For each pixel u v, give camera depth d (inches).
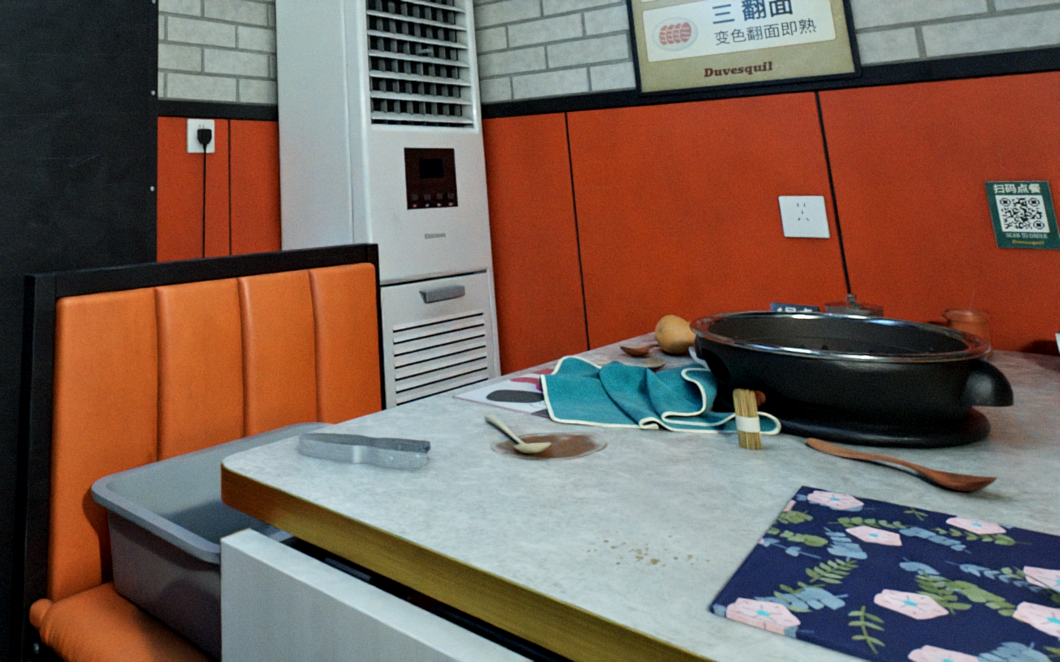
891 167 66.50
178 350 60.11
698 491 34.28
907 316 64.56
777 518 30.99
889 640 22.81
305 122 88.93
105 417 55.51
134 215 63.18
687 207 78.00
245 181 88.64
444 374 83.67
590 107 86.40
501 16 96.26
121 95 64.29
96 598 50.58
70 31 62.40
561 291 86.49
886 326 48.30
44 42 60.85
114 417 55.88
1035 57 60.64
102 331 56.63
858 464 37.00
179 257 81.61
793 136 72.04
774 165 72.88
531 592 26.47
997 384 39.03
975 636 22.91
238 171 88.27
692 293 76.73
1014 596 24.99
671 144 79.83
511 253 91.47
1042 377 51.45
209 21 89.42
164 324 60.26
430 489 35.17
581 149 86.76
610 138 84.52
